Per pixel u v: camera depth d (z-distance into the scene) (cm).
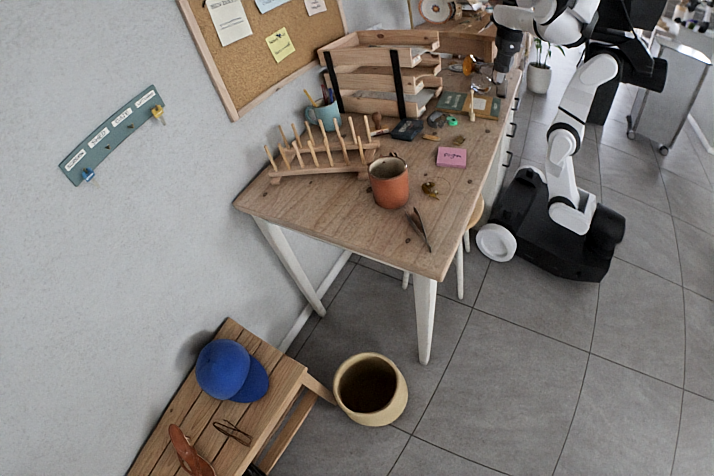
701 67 91.4
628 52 50.3
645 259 117.5
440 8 115.7
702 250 107.7
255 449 71.3
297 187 79.5
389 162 65.9
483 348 117.3
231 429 73.8
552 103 215.1
